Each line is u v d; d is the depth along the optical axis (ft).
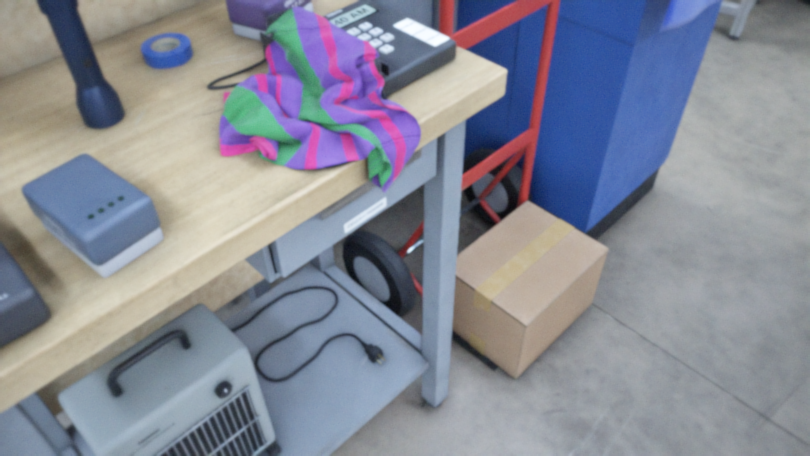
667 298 5.794
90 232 1.994
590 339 5.487
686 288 5.874
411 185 3.193
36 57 3.080
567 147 5.545
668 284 5.909
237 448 3.794
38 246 2.230
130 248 2.146
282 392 4.448
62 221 2.035
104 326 2.049
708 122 7.677
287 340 4.754
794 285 5.888
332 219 2.869
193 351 3.403
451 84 2.932
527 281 4.984
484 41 5.614
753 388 5.139
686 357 5.351
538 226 5.411
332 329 4.821
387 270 5.139
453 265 3.941
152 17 3.394
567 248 5.228
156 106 2.828
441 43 3.000
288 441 4.192
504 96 5.779
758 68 8.519
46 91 2.920
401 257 5.207
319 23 2.798
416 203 6.715
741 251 6.192
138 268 2.154
